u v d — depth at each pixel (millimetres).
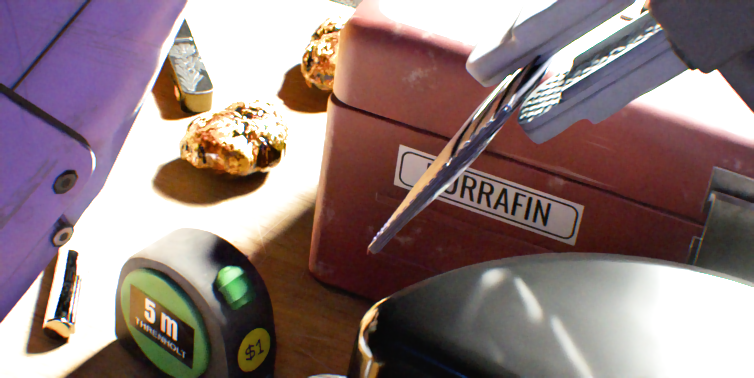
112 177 832
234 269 682
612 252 705
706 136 661
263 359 701
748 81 546
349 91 713
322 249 768
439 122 703
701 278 618
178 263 682
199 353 687
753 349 588
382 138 720
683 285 613
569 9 561
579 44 700
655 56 563
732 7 506
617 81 574
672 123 665
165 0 224
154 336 704
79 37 217
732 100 679
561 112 589
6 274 235
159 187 830
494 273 606
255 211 823
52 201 232
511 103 543
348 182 740
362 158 730
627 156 676
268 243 805
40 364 719
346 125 724
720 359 582
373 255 756
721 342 589
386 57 696
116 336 732
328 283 780
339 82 715
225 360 683
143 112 880
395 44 694
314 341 752
